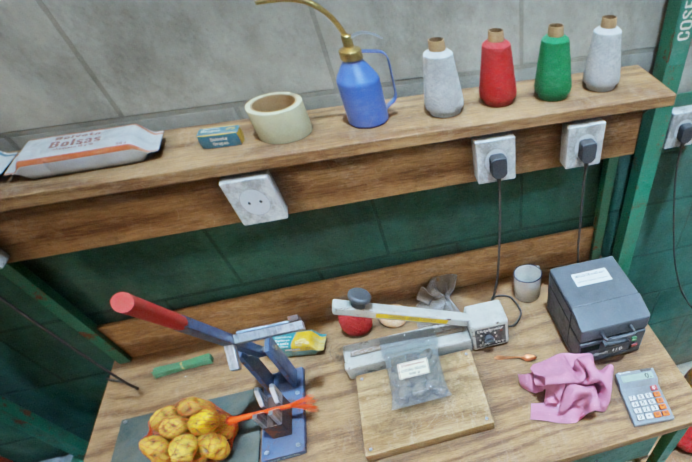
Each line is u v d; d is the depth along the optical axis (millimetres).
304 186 815
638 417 1001
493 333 1105
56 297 966
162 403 1068
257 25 731
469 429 977
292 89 816
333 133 773
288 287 1133
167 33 707
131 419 1035
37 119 745
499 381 1091
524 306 1247
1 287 947
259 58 766
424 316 1024
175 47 723
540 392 1069
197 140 765
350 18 759
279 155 731
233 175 751
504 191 1120
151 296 1067
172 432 902
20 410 1175
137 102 766
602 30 789
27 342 1068
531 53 885
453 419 989
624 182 1207
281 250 1070
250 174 752
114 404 1069
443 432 970
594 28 882
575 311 1025
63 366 1152
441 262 1203
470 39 835
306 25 749
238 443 992
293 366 1081
